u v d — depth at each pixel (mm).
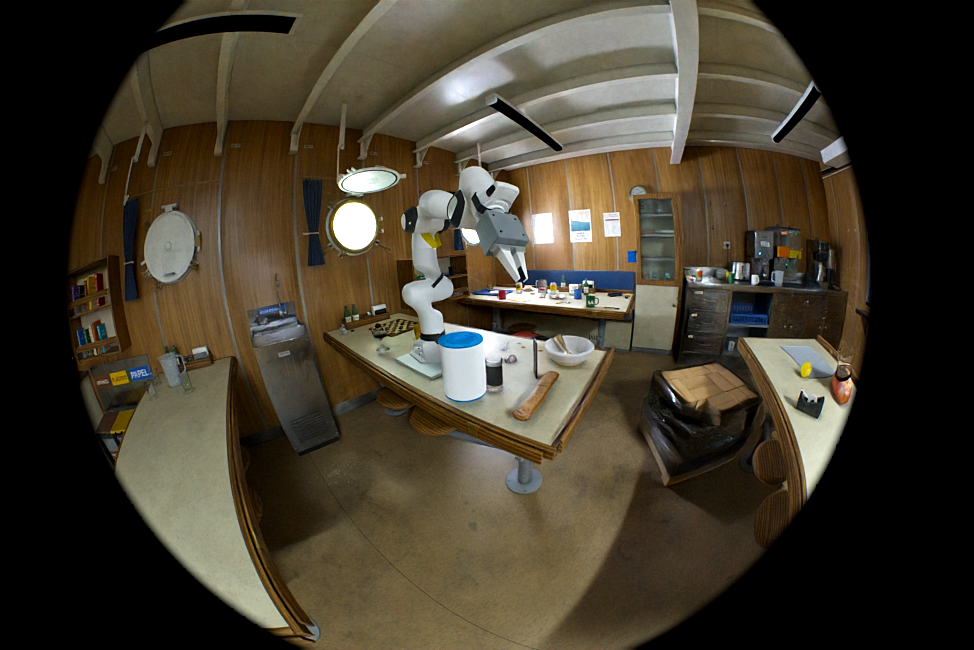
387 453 1379
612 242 2772
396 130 1965
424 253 1089
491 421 715
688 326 1823
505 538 734
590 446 1279
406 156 2217
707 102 942
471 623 258
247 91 776
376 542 683
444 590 444
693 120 1296
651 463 960
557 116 1816
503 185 527
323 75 850
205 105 632
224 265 1124
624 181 2514
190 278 917
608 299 2111
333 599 266
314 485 982
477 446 1453
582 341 1098
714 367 1059
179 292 847
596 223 2867
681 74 638
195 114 632
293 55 690
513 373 1020
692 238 2077
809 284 734
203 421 481
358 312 1959
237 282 1206
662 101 1206
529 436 623
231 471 337
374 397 2062
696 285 1719
